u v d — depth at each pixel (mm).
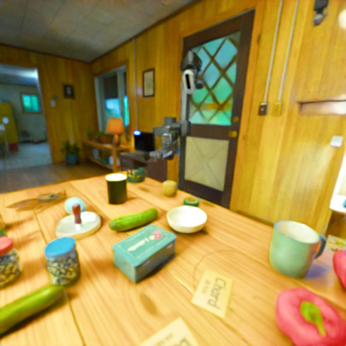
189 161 2578
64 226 556
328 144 1431
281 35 1525
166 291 357
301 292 281
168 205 717
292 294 280
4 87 7111
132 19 2445
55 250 341
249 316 314
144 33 2758
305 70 1452
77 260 375
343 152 1119
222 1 1830
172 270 407
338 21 1273
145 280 380
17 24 2630
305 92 1477
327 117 1406
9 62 3428
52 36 2994
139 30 2743
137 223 551
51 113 4059
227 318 310
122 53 3291
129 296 345
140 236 442
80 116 4464
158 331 289
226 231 555
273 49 1567
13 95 7334
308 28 1394
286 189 1709
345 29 1256
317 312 246
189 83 1056
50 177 3387
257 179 1894
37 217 614
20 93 7450
